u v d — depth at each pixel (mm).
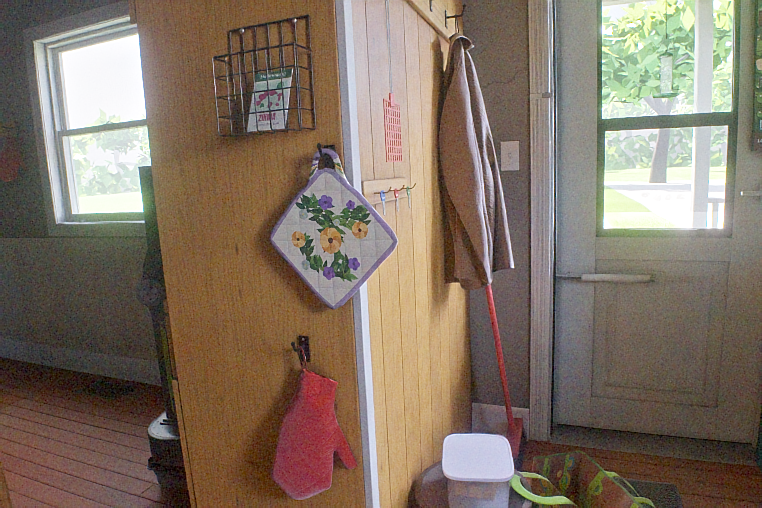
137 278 2705
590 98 1855
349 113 843
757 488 1610
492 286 1997
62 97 2833
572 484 1488
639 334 1943
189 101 955
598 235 1929
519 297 1965
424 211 1360
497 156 1902
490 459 1185
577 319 2013
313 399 932
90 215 2854
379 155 1026
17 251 3066
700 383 1886
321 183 855
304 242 889
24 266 3065
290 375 980
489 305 1830
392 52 1096
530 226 1903
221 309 1015
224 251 986
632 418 1999
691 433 1924
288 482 957
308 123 871
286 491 968
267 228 940
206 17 910
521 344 1994
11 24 2752
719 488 1630
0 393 2696
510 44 1814
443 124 1468
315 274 892
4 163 2845
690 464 1780
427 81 1378
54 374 2964
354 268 860
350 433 953
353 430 949
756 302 1765
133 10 971
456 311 1784
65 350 3038
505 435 2061
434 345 1483
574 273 1987
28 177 2906
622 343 1972
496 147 1898
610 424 2035
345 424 953
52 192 2839
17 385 2807
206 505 1137
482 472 1135
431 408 1460
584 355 2027
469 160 1463
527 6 1770
